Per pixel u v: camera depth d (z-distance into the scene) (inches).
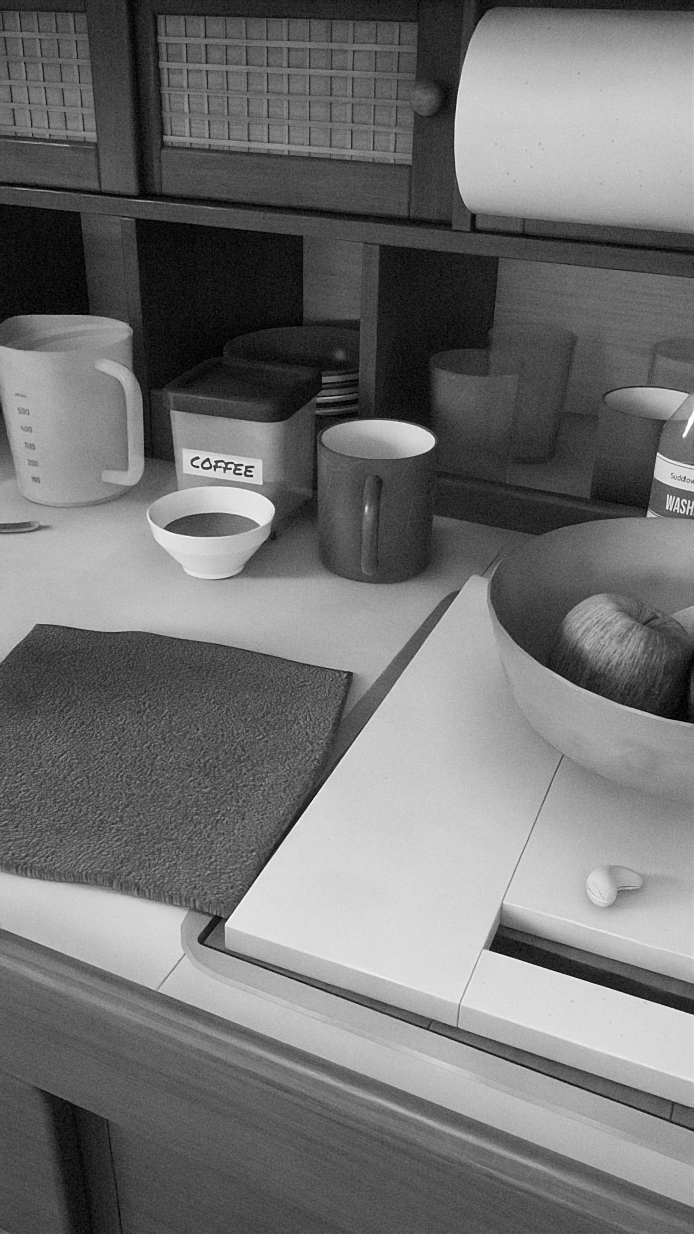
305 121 29.81
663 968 17.32
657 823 19.78
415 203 29.32
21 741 22.23
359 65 28.64
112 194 32.86
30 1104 17.47
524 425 39.71
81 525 31.61
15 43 32.01
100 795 20.78
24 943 16.28
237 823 20.08
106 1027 15.48
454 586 28.74
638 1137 14.84
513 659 19.58
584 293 38.89
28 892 18.73
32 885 18.87
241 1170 15.63
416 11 27.25
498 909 17.87
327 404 34.78
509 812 19.98
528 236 28.20
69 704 23.41
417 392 34.92
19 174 33.60
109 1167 18.66
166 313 35.09
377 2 27.52
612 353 39.40
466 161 21.08
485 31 20.50
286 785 21.06
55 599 27.75
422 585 28.76
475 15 21.02
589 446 37.95
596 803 20.24
